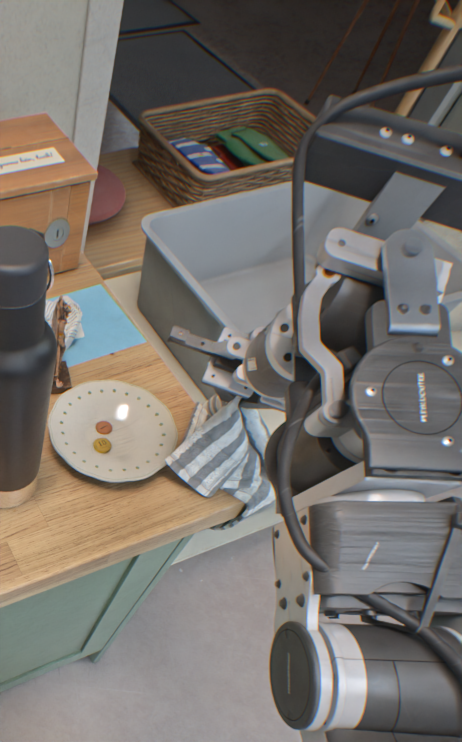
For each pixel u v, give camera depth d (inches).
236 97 51.80
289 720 10.29
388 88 9.77
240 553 61.11
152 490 21.60
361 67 120.03
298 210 11.31
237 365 15.95
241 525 49.05
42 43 24.68
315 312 10.24
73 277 27.58
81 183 23.73
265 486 21.86
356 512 9.37
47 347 14.29
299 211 11.32
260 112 54.11
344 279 10.39
